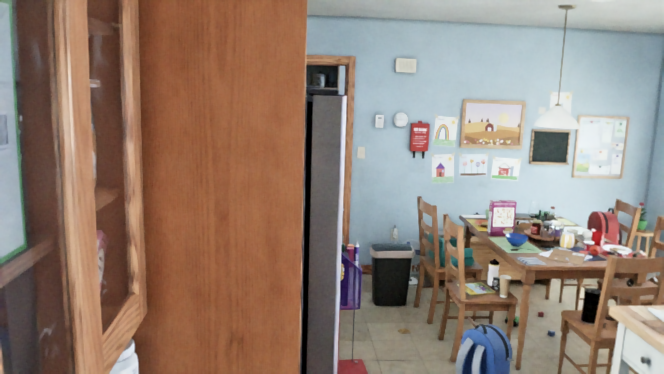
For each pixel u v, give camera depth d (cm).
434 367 367.0
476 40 514.6
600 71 529.8
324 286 114.7
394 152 527.9
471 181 539.4
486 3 392.6
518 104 526.9
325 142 109.2
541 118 397.9
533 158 539.7
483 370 324.5
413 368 364.9
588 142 540.9
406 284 465.1
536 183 545.3
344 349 388.6
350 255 124.6
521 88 526.5
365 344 397.2
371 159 527.3
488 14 449.8
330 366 118.1
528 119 532.7
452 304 476.0
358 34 504.9
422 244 457.6
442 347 396.0
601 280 412.1
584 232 411.5
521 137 533.1
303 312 116.7
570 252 374.5
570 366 372.2
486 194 543.1
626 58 529.5
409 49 511.2
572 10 406.8
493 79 522.7
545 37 519.3
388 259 458.3
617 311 237.7
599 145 542.3
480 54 517.3
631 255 372.7
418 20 507.0
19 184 54.6
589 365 320.1
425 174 534.3
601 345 317.9
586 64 527.4
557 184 547.3
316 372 118.1
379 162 528.5
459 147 532.2
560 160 542.4
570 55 524.5
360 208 535.3
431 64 515.4
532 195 547.3
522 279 355.9
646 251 540.9
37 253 57.6
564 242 384.1
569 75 528.0
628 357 233.6
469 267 434.2
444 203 541.3
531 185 545.3
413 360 375.8
